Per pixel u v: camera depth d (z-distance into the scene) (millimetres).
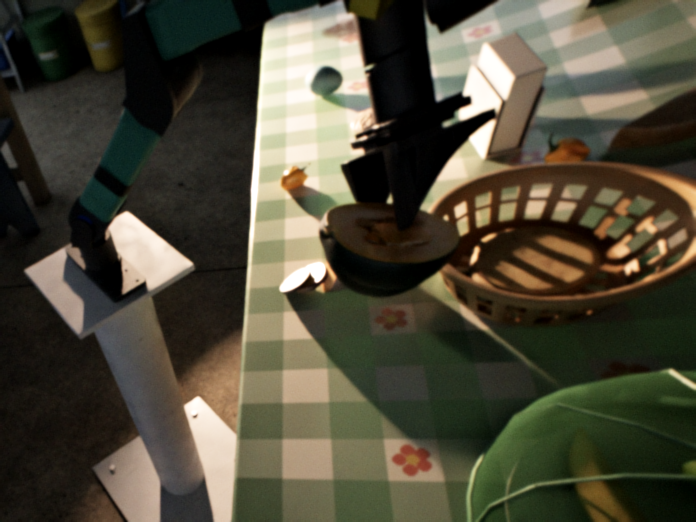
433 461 673
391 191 553
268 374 809
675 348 697
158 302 2088
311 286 858
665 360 690
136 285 942
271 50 1444
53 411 1872
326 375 785
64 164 2890
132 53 624
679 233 799
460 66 1188
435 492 650
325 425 736
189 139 2759
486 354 747
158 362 1148
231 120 2778
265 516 677
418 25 523
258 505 688
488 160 987
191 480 1512
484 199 929
